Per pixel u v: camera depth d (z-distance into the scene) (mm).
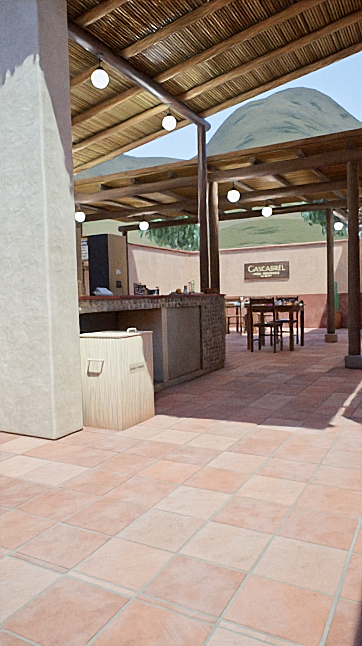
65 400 3202
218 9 4342
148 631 1314
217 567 1615
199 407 3956
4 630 1338
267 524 1909
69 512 2066
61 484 2389
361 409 3737
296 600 1430
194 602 1434
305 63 5580
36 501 2189
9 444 3078
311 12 4648
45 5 3036
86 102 5521
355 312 5718
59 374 3150
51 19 3083
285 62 5474
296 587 1493
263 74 5650
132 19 4261
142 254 11971
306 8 4394
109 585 1531
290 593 1464
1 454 2880
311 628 1308
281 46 5106
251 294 13449
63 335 3184
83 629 1329
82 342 3428
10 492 2301
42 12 3012
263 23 4559
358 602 1416
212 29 4616
